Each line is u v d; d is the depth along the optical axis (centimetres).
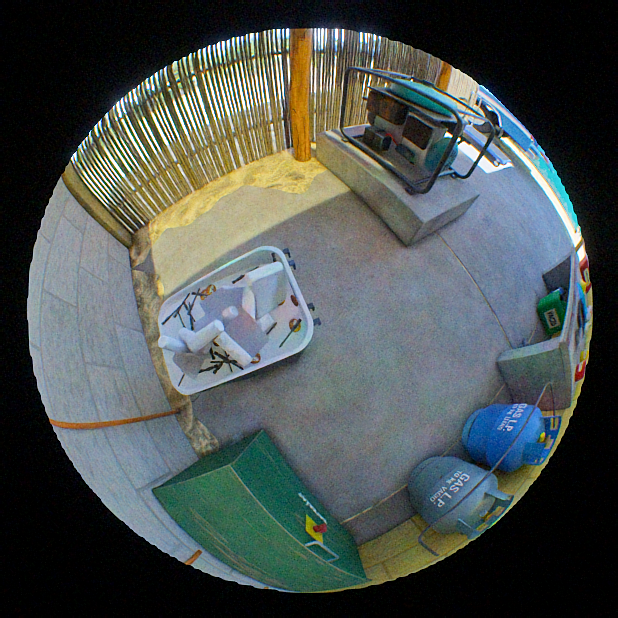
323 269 98.2
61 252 38.7
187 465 62.7
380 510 65.3
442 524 32.9
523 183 141.8
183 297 44.3
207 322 39.5
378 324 90.8
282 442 76.8
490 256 102.5
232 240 103.5
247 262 44.6
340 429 78.4
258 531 32.5
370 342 88.6
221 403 81.2
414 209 83.1
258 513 34.6
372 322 91.1
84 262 56.1
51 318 29.1
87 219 61.2
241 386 83.5
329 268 98.3
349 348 88.0
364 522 63.3
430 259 100.4
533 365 57.7
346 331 90.0
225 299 41.5
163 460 52.7
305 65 53.6
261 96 79.0
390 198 90.3
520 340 86.7
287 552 29.8
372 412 80.2
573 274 46.1
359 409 80.7
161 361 85.5
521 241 108.6
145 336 88.8
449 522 31.5
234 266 43.9
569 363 33.0
